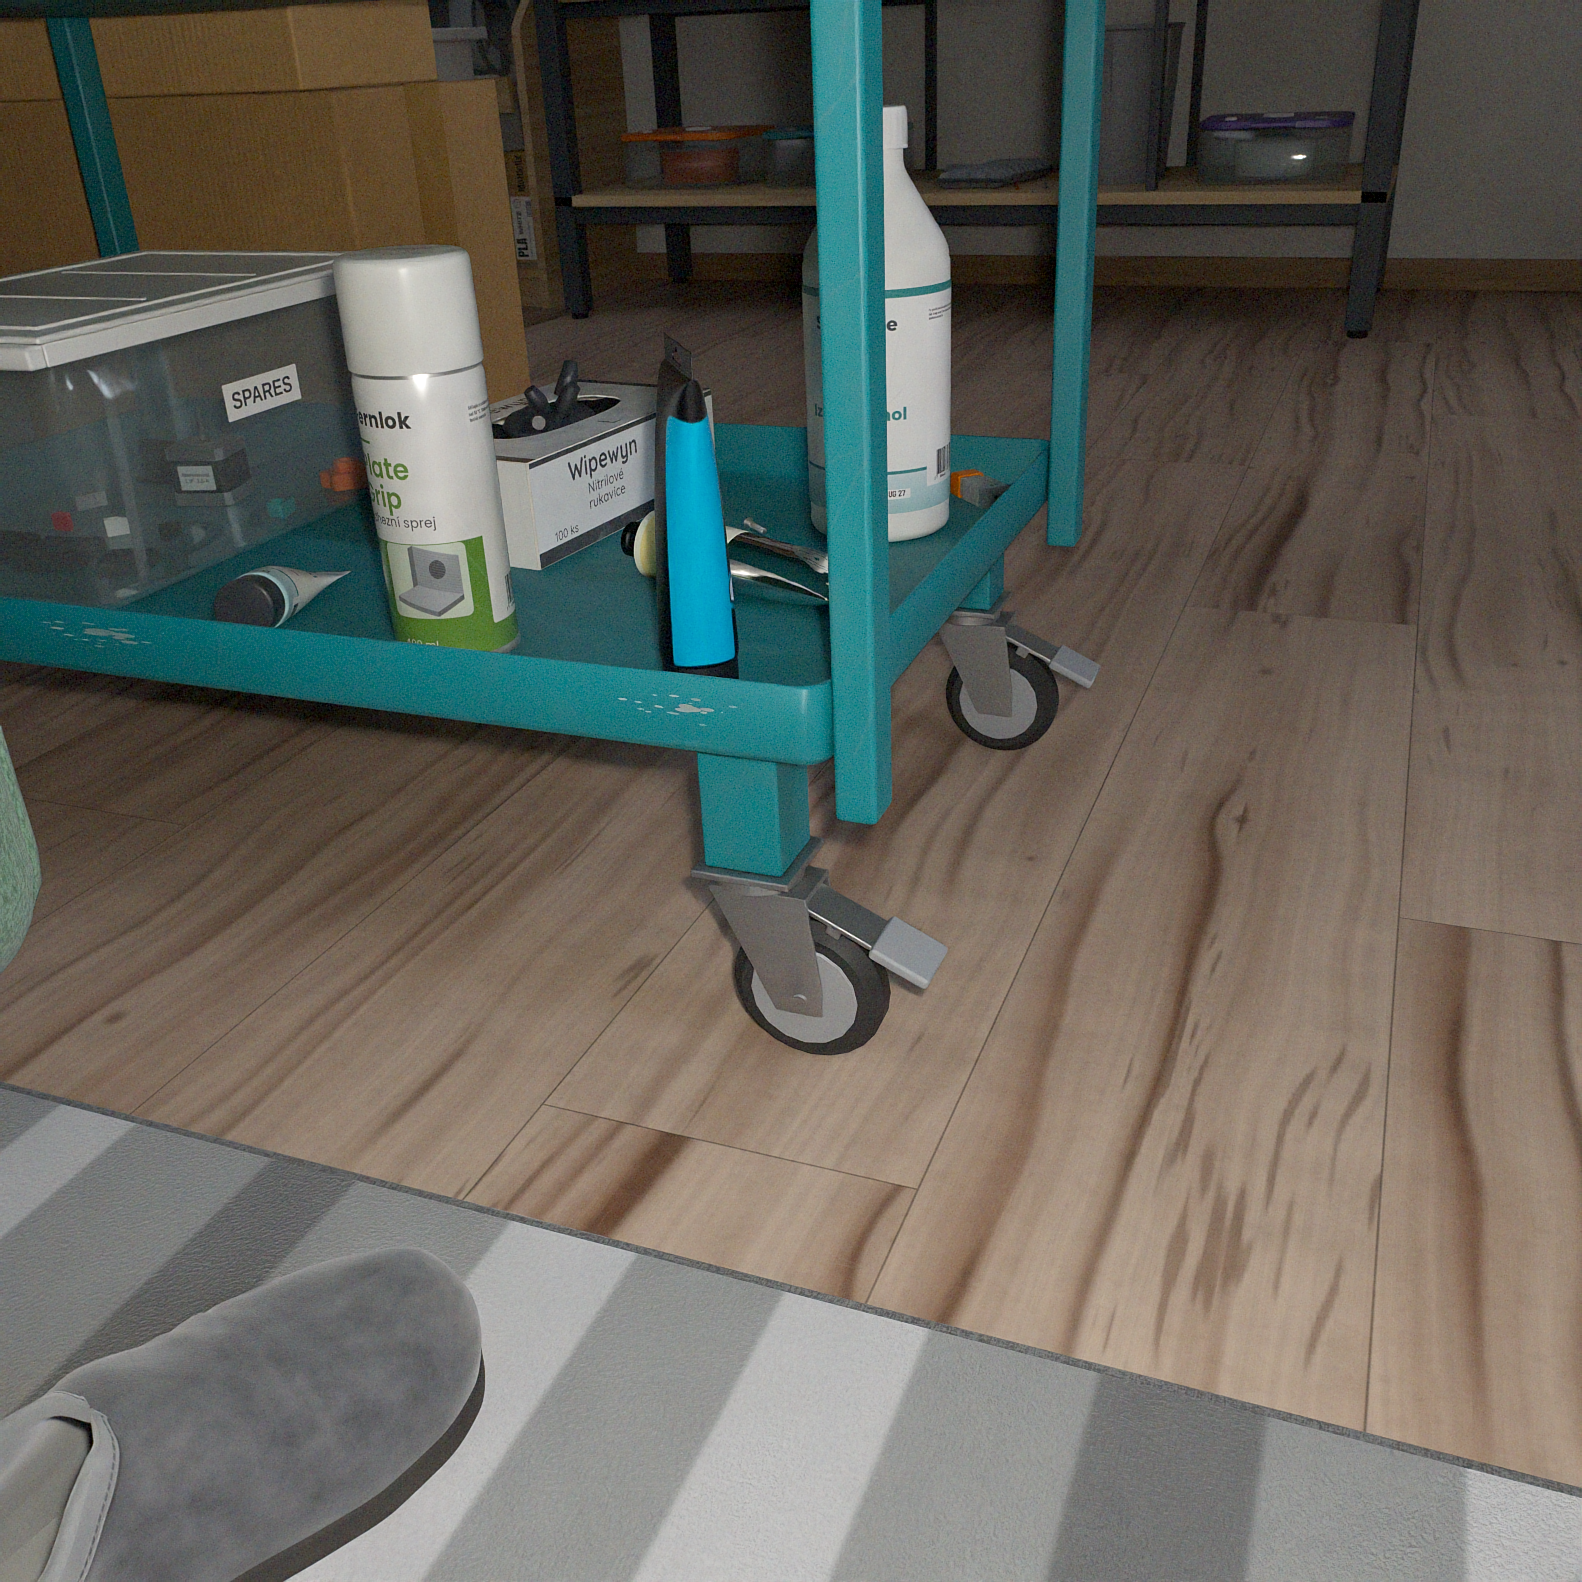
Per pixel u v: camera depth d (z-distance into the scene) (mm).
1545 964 814
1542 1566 494
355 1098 751
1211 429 1902
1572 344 2284
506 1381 580
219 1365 506
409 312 699
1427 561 1415
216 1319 534
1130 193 2416
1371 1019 776
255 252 1078
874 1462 540
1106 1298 613
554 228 2980
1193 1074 741
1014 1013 793
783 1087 745
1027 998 805
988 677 1048
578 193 2779
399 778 1081
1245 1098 723
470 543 755
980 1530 514
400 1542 519
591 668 677
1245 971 819
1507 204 2682
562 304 3042
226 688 766
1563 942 832
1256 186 2421
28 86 1239
